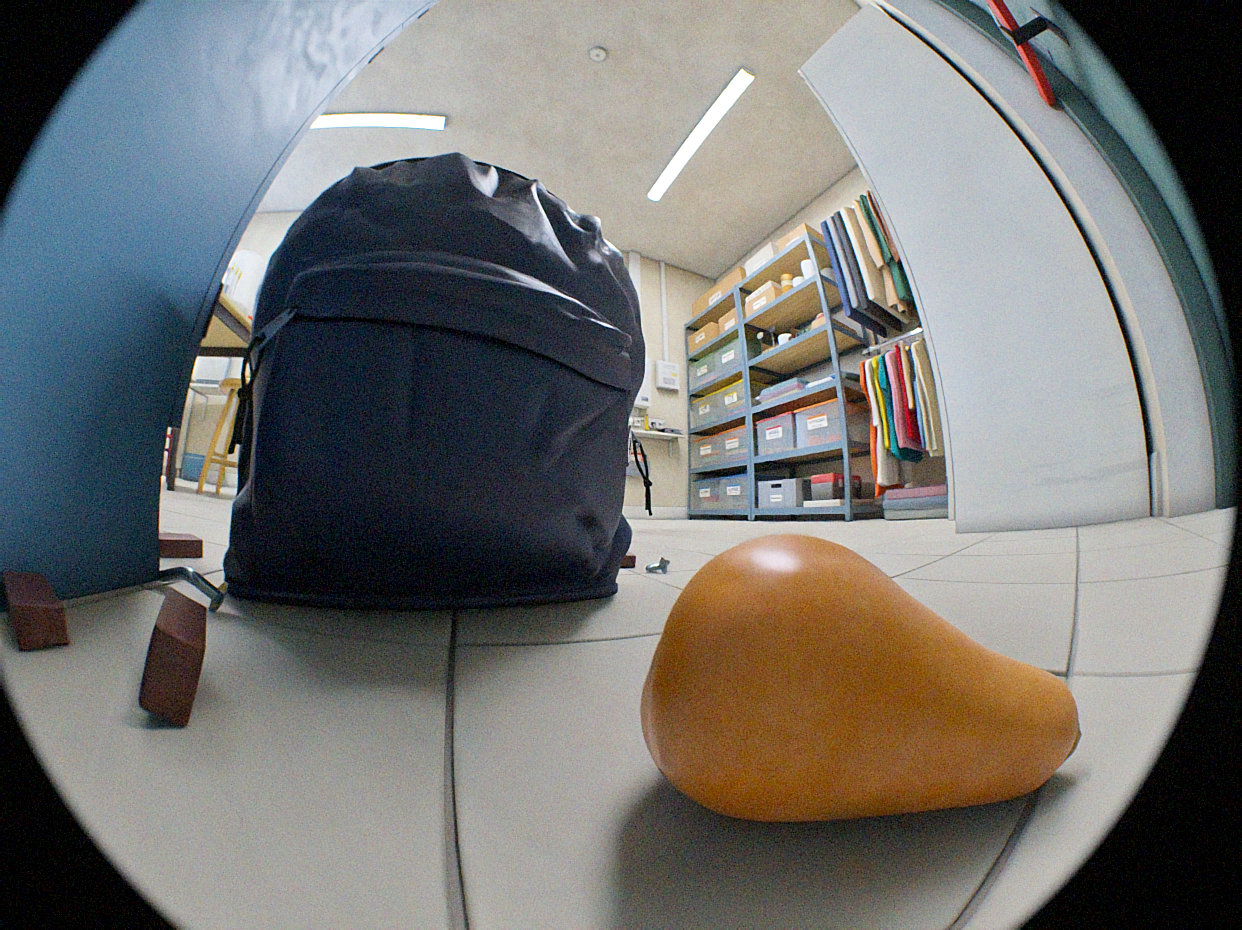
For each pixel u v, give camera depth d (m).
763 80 1.602
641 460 3.456
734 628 0.055
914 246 0.724
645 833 0.052
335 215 0.166
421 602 0.212
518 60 1.594
